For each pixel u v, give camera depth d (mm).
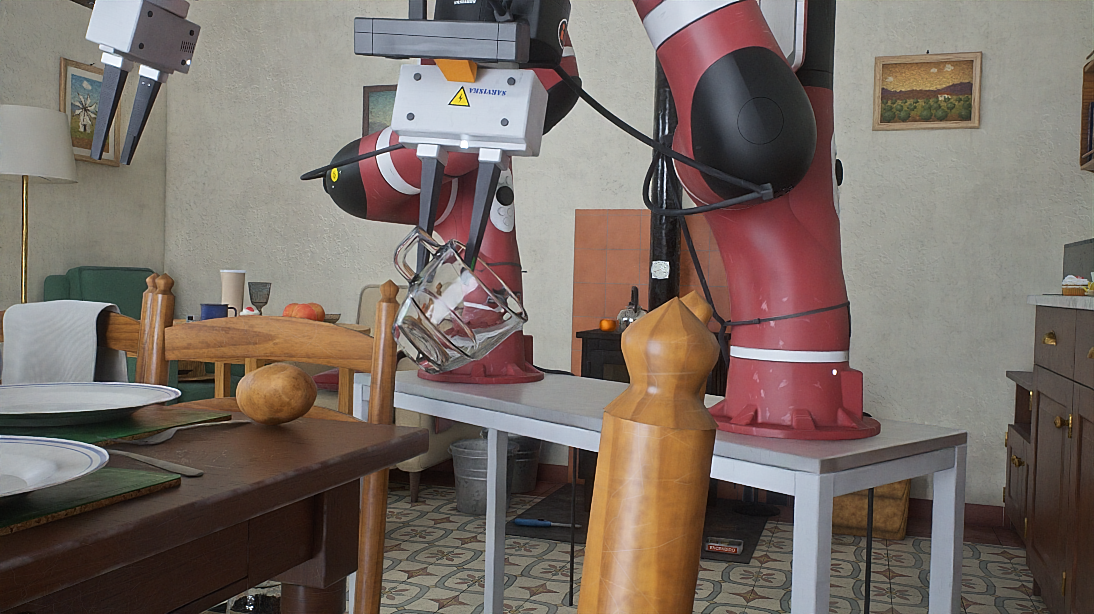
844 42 3834
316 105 4646
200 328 1362
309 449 866
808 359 1033
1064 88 3577
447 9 715
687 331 247
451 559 3051
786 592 2811
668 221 3808
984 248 3676
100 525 591
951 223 3713
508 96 704
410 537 3295
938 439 1050
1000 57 3647
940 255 3728
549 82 1140
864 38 3808
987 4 3659
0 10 3979
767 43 868
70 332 1484
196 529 657
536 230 4280
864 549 3298
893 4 3771
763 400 1044
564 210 4235
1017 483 3381
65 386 1078
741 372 1070
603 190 4174
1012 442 3506
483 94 709
